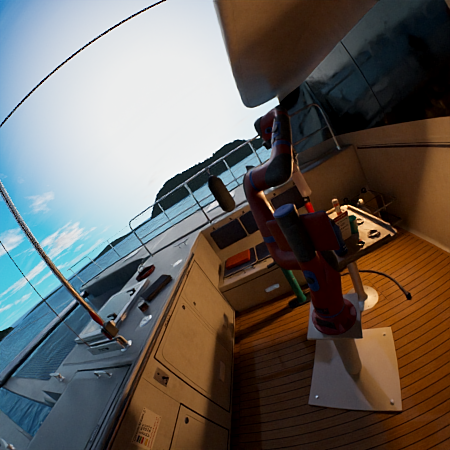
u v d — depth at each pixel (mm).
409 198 1276
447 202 886
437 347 628
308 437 667
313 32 998
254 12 643
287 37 980
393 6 475
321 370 971
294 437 701
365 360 856
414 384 575
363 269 1456
